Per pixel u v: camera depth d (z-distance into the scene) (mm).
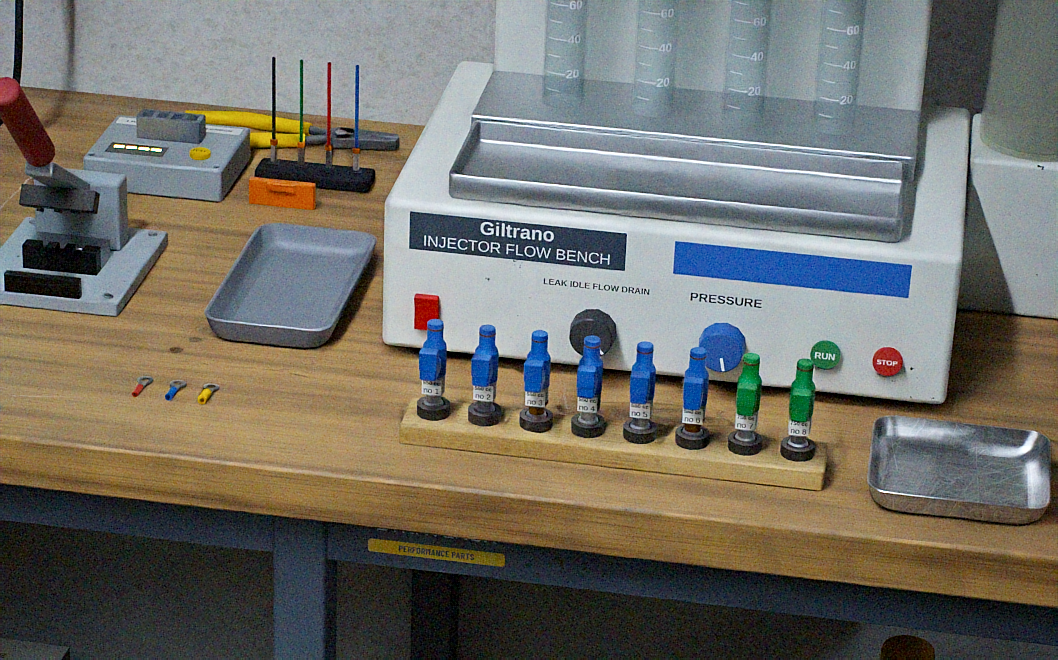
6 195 2322
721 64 2175
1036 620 1931
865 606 1949
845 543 1872
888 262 1974
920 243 1984
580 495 1902
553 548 1912
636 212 2003
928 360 2002
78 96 2529
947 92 2407
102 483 1950
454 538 1980
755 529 1879
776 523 1878
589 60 2192
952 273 1970
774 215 1986
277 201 2320
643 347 1912
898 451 1970
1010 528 1884
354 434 1969
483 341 1930
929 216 2028
